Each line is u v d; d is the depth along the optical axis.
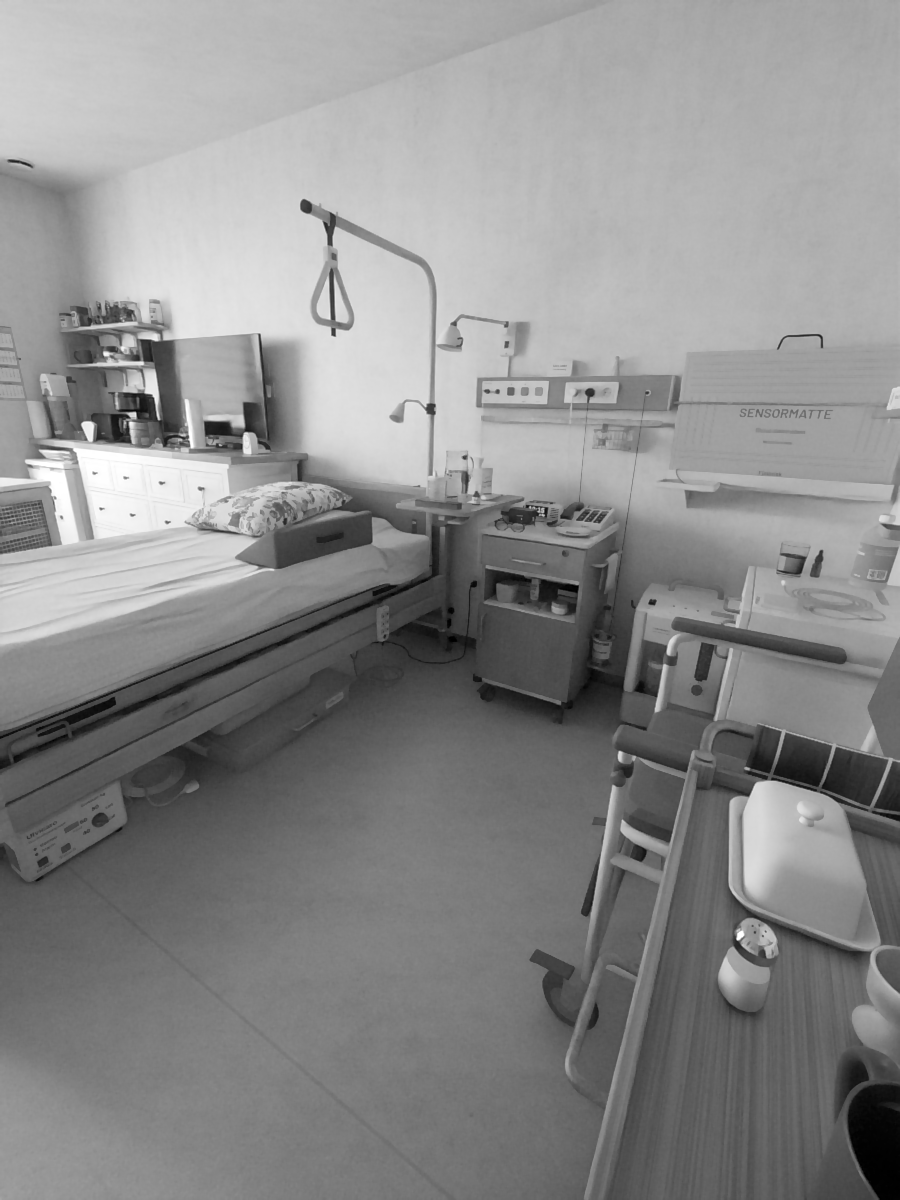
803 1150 0.314
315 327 2.862
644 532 2.264
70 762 1.258
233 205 2.922
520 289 2.253
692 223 1.885
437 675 2.577
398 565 2.360
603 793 1.792
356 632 2.153
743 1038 0.370
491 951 1.247
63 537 3.723
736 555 2.104
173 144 2.914
